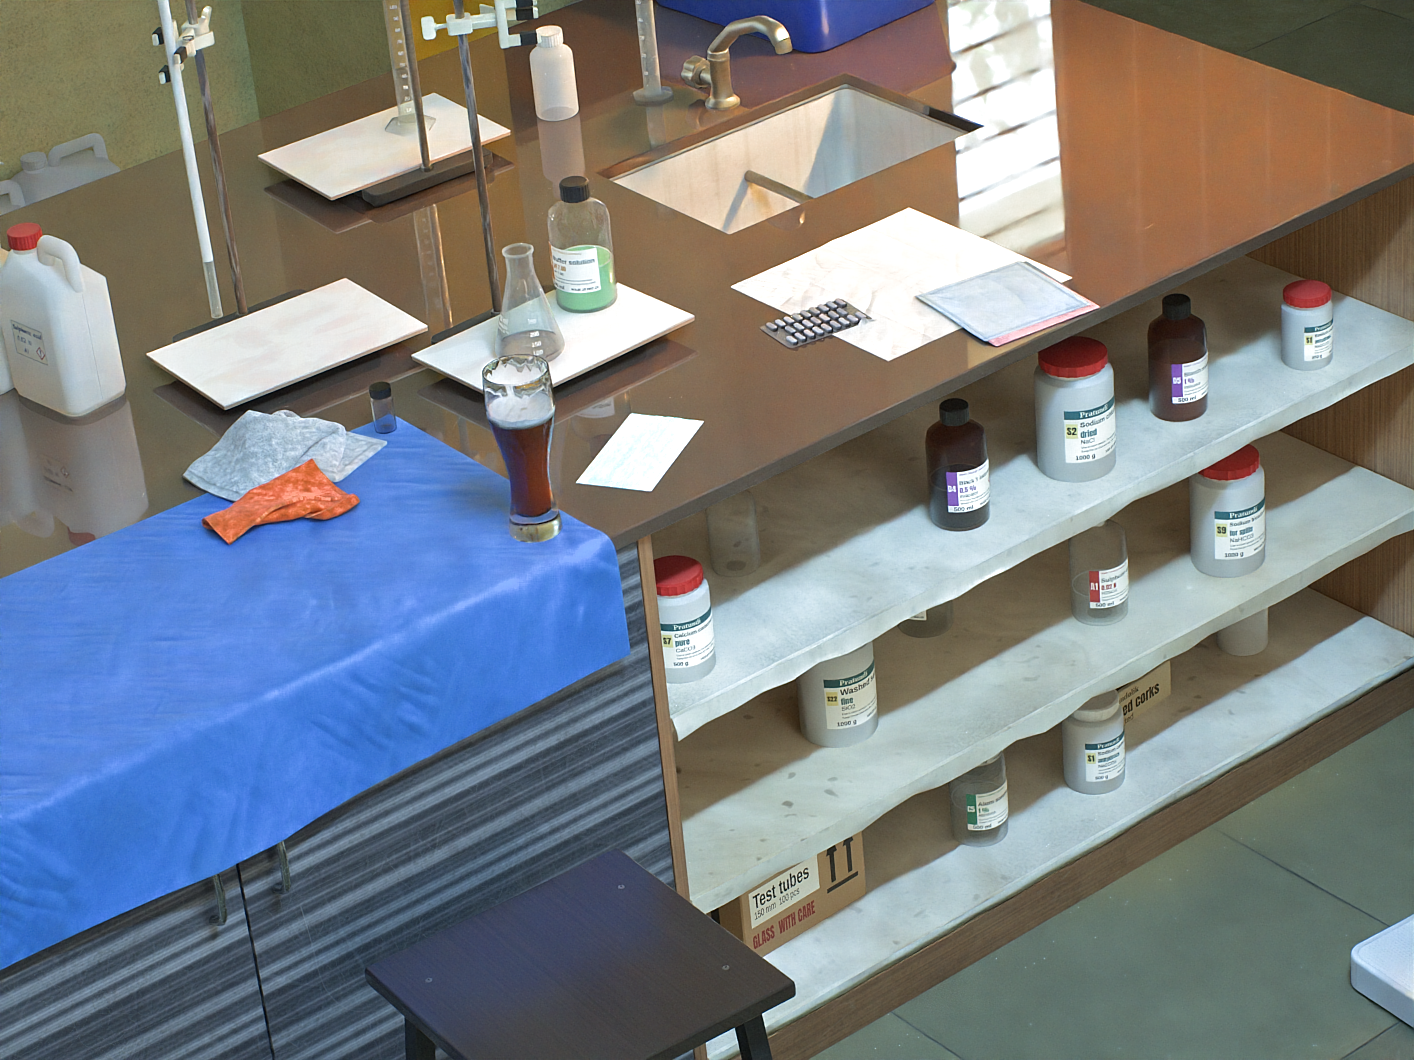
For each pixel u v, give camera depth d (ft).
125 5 22.895
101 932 12.613
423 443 14.209
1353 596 17.522
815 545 15.137
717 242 15.592
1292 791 16.759
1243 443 15.713
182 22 23.211
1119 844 16.186
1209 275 17.023
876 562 14.971
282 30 23.129
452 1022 12.448
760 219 17.116
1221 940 15.816
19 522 13.935
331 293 15.260
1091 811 16.239
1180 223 15.360
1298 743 16.784
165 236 16.143
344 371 14.822
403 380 14.705
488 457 14.067
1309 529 16.632
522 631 13.286
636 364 14.651
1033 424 15.894
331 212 16.215
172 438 14.436
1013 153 16.135
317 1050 13.477
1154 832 16.321
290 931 13.177
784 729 15.546
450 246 15.791
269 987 13.210
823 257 15.358
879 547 15.076
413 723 13.120
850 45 17.394
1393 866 16.181
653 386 14.469
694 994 12.468
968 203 15.717
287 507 13.717
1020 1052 15.258
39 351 14.578
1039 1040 15.318
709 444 14.004
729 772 15.293
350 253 15.818
